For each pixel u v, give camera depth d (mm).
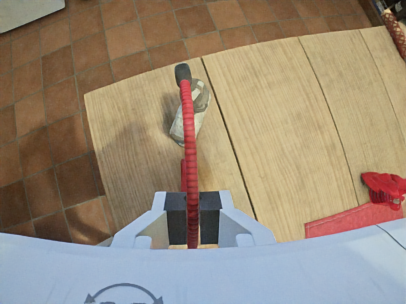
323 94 409
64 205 1072
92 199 1099
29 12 1113
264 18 1398
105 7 1289
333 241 61
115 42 1252
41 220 1040
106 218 1092
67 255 56
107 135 348
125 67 1233
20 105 1125
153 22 1301
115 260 57
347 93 415
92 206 1092
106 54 1234
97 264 55
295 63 409
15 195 1040
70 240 1046
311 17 1462
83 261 55
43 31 1217
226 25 1351
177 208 96
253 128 377
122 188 338
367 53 446
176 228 98
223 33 1337
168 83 373
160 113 364
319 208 367
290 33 1403
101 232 1076
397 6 1323
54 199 1071
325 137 391
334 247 58
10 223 1009
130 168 344
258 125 379
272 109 386
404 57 457
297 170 374
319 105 400
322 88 408
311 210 365
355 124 405
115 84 363
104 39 1249
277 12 1423
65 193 1083
